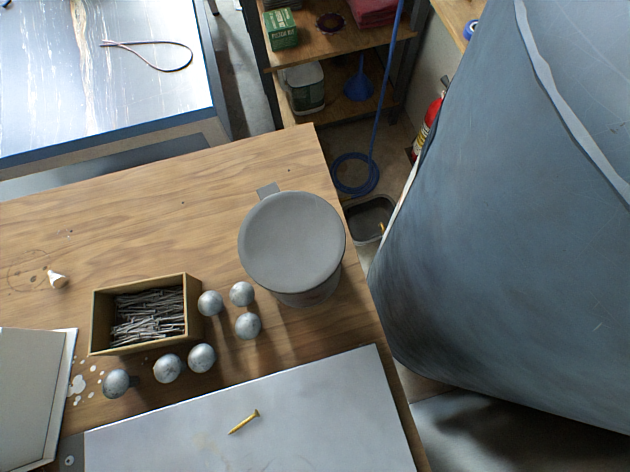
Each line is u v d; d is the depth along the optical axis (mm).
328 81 1509
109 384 342
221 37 1868
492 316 283
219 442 324
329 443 319
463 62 273
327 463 313
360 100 1452
